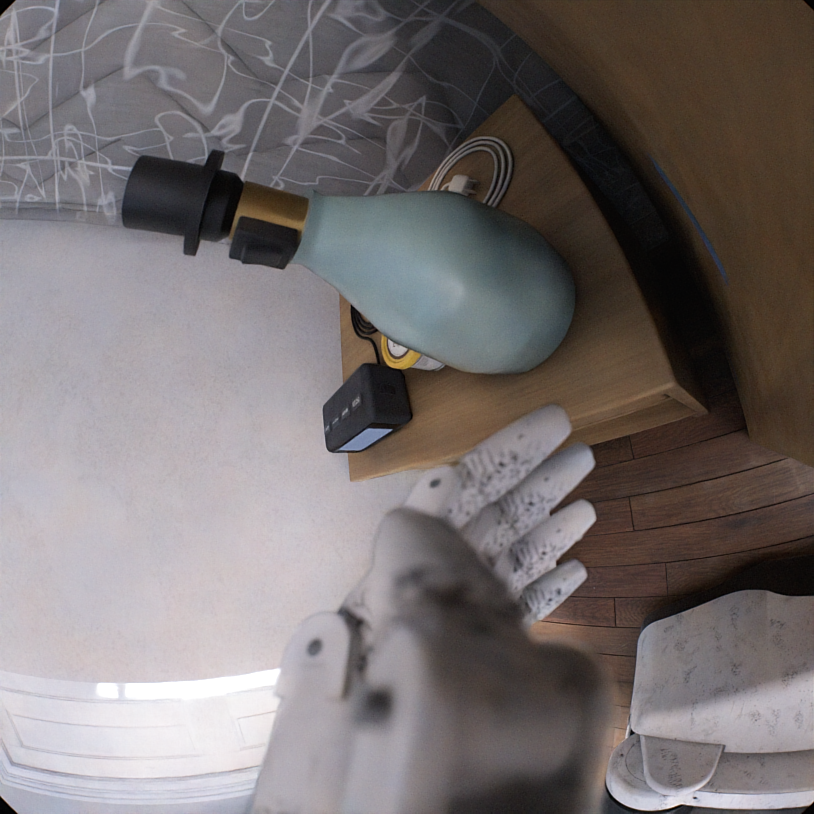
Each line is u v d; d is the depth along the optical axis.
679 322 0.589
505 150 0.296
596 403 0.220
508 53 0.257
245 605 0.406
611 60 0.058
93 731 0.532
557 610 0.767
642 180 0.318
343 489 0.561
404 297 0.182
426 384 0.382
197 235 0.129
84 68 0.133
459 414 0.336
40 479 0.277
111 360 0.384
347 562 0.522
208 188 0.114
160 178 0.106
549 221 0.256
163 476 0.396
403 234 0.165
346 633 0.051
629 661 0.569
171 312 0.461
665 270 0.610
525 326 0.206
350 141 0.378
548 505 0.089
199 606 0.367
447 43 0.244
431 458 0.366
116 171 0.297
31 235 0.303
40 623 0.209
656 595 0.565
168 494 0.393
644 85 0.053
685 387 0.276
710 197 0.071
